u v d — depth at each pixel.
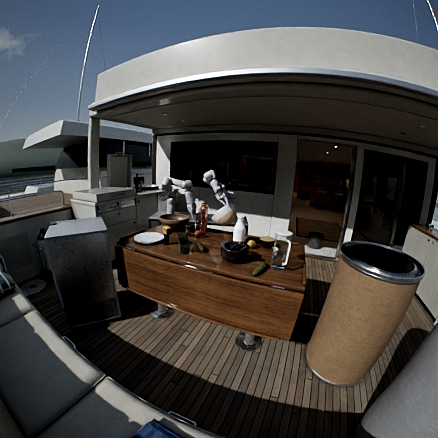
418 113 1.153
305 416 0.781
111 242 2.453
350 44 1.157
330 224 5.282
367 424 0.498
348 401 0.812
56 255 1.187
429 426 0.211
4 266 1.197
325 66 1.324
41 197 5.019
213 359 1.272
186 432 0.463
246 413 0.849
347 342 0.913
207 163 6.088
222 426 0.767
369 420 0.504
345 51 1.201
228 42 1.585
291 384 1.032
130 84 2.142
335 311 1.018
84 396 0.546
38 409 0.381
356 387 0.899
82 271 1.327
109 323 1.508
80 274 1.321
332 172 9.577
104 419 0.451
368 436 0.437
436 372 0.307
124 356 1.202
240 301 1.153
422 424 0.240
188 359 1.258
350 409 0.750
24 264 1.797
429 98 0.895
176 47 1.799
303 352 1.304
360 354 0.864
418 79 0.972
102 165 4.954
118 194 2.395
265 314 1.104
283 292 1.038
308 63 1.375
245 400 0.940
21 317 0.813
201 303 1.270
